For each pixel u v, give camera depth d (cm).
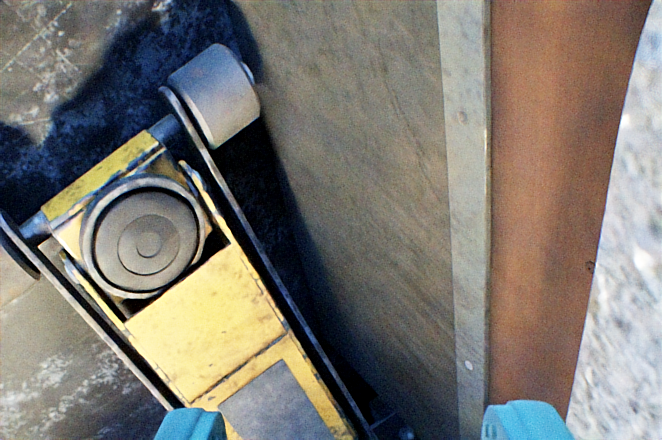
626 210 18.9
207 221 55.9
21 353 64.0
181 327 58.2
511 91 28.1
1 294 51.5
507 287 37.7
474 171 33.3
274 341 62.2
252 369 62.6
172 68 52.8
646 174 17.5
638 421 24.1
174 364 59.8
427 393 59.4
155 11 49.3
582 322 32.9
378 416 95.1
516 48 26.4
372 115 40.0
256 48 50.6
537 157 29.0
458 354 47.9
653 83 15.9
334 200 53.7
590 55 23.3
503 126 30.0
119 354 59.1
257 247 58.6
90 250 51.5
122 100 52.7
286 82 49.1
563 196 28.9
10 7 44.6
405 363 60.3
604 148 25.1
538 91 26.6
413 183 40.1
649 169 17.3
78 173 54.9
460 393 51.8
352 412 75.3
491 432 10.6
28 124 50.4
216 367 61.5
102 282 53.0
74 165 54.3
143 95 53.2
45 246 57.8
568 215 29.3
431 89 32.8
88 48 48.8
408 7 30.6
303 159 55.0
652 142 16.8
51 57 48.0
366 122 41.2
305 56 43.7
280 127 55.7
